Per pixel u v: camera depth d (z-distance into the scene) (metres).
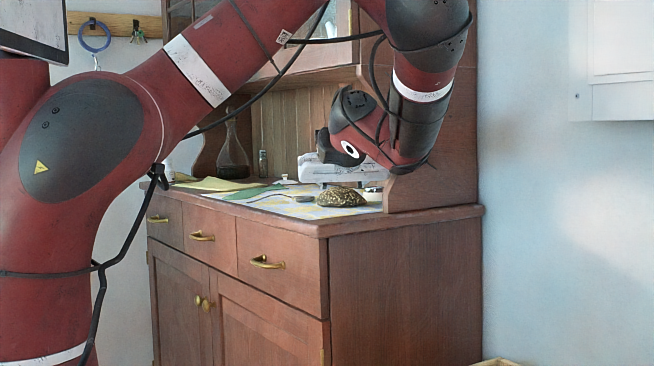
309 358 1.329
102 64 2.278
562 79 1.266
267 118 2.358
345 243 1.286
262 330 1.529
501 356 1.464
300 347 1.373
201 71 0.829
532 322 1.378
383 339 1.353
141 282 2.403
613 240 1.196
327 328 1.281
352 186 1.907
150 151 0.712
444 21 0.778
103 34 2.257
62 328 0.658
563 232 1.291
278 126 2.287
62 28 0.776
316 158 1.350
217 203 1.668
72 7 2.214
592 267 1.239
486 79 1.439
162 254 2.175
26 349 0.638
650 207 1.129
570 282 1.286
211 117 2.394
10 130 0.640
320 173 1.380
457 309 1.457
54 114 0.628
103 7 2.267
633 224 1.159
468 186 1.465
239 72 0.851
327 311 1.281
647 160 1.127
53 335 0.651
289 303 1.389
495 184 1.439
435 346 1.430
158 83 0.821
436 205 1.419
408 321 1.385
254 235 1.518
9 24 0.609
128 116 0.662
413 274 1.383
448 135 1.423
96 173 0.637
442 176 1.423
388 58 1.325
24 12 0.650
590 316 1.252
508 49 1.378
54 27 0.745
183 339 2.051
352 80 1.809
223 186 2.013
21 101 0.645
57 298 0.647
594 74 1.086
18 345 0.634
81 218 0.641
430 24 0.779
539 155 1.328
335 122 1.205
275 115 2.301
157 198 2.175
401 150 1.073
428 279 1.406
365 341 1.329
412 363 1.398
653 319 1.140
